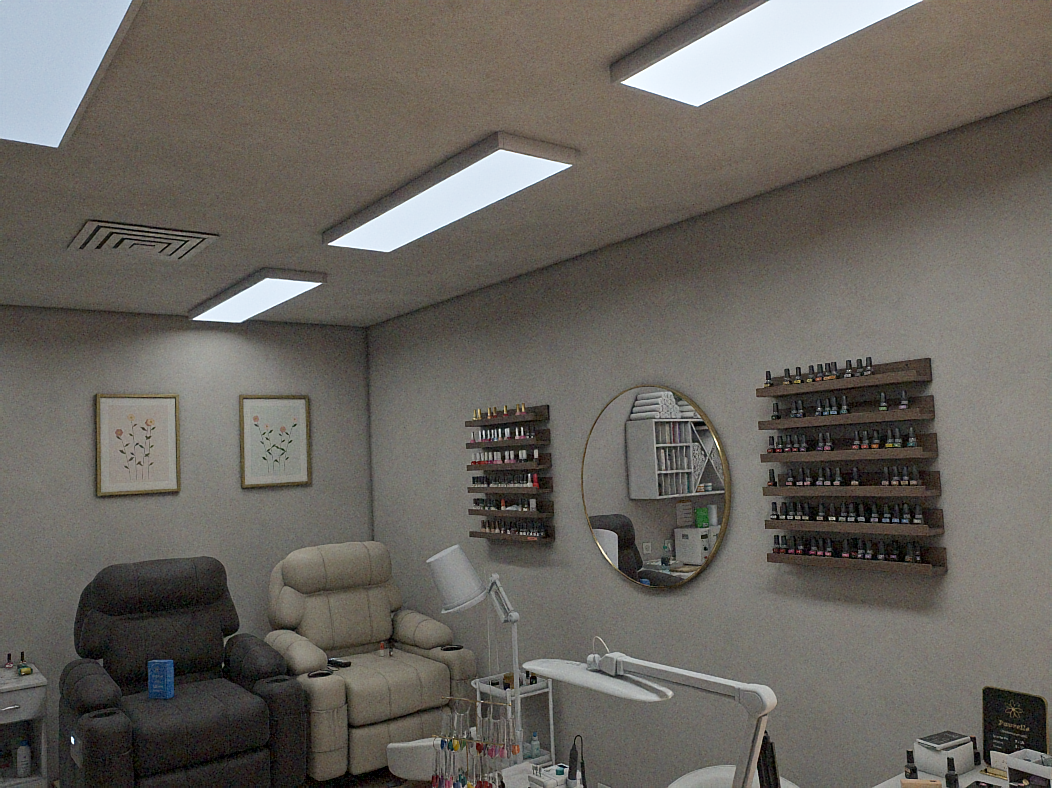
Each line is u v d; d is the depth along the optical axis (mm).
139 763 3382
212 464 4897
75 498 4466
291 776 3742
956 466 2495
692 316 3315
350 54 1889
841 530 2681
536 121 2311
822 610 2847
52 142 2193
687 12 1776
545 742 4029
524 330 4185
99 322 4607
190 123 2219
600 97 2176
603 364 3723
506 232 3417
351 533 5369
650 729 3480
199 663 4066
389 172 2658
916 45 1971
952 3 1789
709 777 2710
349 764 3931
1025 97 2301
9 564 4266
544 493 4049
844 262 2791
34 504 4353
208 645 4097
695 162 2696
